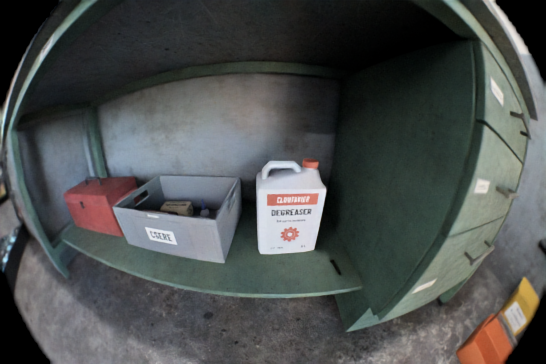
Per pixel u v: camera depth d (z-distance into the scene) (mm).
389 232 319
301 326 459
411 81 220
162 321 399
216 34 291
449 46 102
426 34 146
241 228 626
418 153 237
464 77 102
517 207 271
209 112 679
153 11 130
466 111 119
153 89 601
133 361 206
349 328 404
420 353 251
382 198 356
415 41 190
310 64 538
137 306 413
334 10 183
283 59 509
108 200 418
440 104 167
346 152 564
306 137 745
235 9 194
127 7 84
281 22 252
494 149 107
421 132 224
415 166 247
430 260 194
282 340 411
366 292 368
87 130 567
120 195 488
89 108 501
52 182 350
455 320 295
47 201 309
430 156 208
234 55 459
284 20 243
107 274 484
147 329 345
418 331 339
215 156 768
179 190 678
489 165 118
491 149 107
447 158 171
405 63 220
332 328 443
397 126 290
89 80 268
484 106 87
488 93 75
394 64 254
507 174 126
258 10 204
